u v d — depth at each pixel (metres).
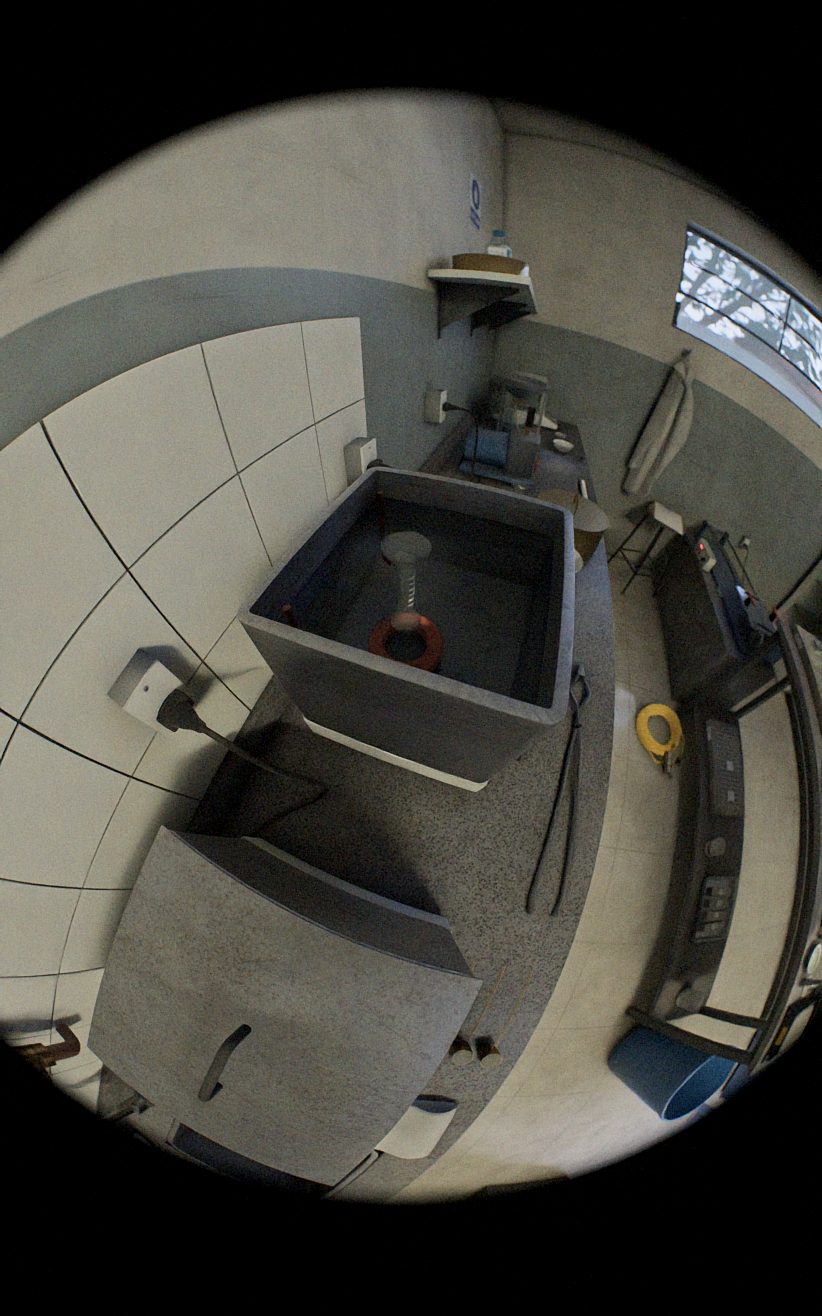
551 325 1.103
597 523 0.695
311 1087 0.081
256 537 0.359
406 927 0.247
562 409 1.504
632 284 0.672
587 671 0.572
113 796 0.227
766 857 0.813
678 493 1.529
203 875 0.191
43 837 0.137
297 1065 0.096
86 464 0.137
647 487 1.517
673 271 0.461
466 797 0.453
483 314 0.792
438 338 0.633
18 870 0.099
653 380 1.079
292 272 0.196
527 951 0.309
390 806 0.447
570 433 1.409
